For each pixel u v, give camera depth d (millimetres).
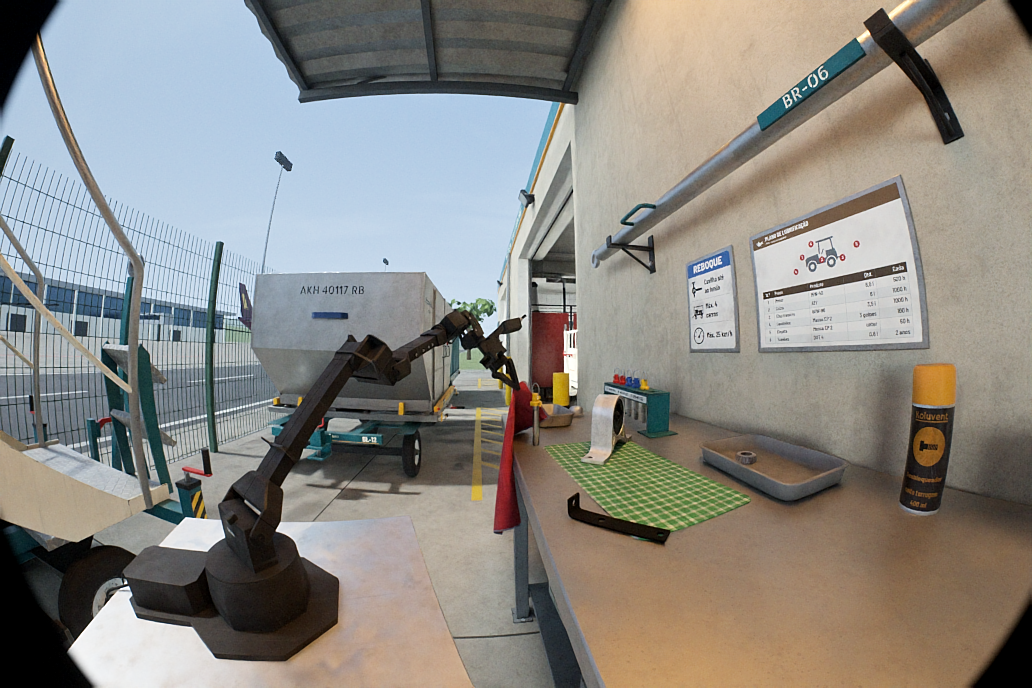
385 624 268
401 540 464
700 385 949
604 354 1792
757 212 700
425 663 220
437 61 1906
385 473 2456
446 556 1401
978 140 163
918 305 310
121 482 547
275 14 1157
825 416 499
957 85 164
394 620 278
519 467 603
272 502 266
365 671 192
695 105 894
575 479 533
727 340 823
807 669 101
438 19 1549
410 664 215
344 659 200
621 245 1229
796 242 579
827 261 501
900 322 345
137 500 509
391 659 216
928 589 101
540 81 2219
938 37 158
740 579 224
